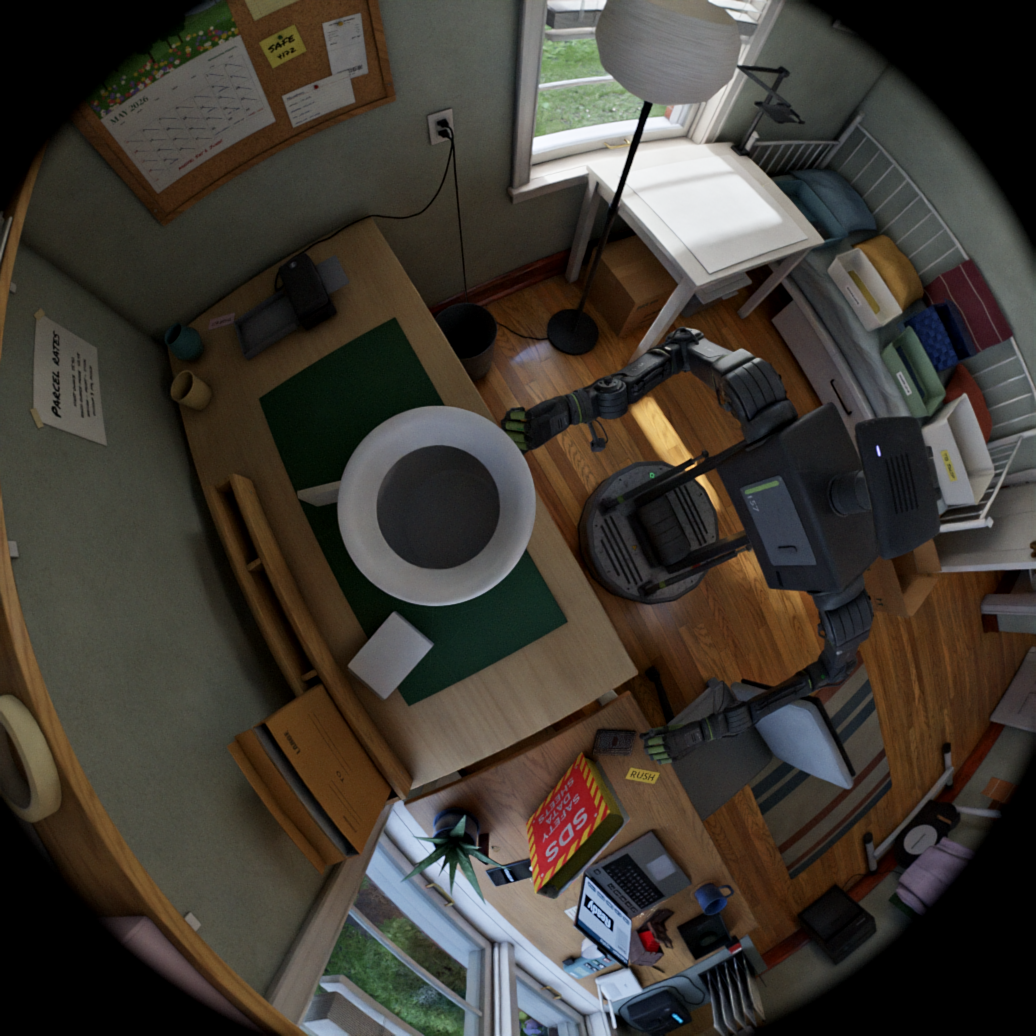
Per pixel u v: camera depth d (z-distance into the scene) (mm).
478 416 640
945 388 1424
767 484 674
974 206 909
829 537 579
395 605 918
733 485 786
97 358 666
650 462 1601
